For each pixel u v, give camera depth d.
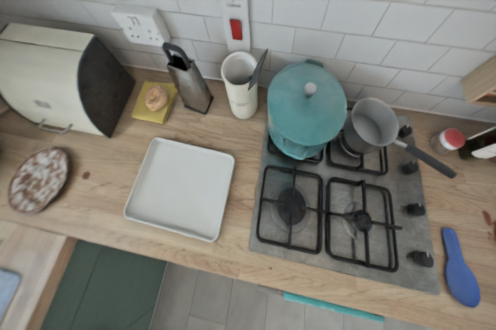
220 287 1.247
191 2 0.465
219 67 0.646
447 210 0.524
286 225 0.510
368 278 0.467
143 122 0.643
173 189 0.555
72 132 0.635
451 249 0.485
